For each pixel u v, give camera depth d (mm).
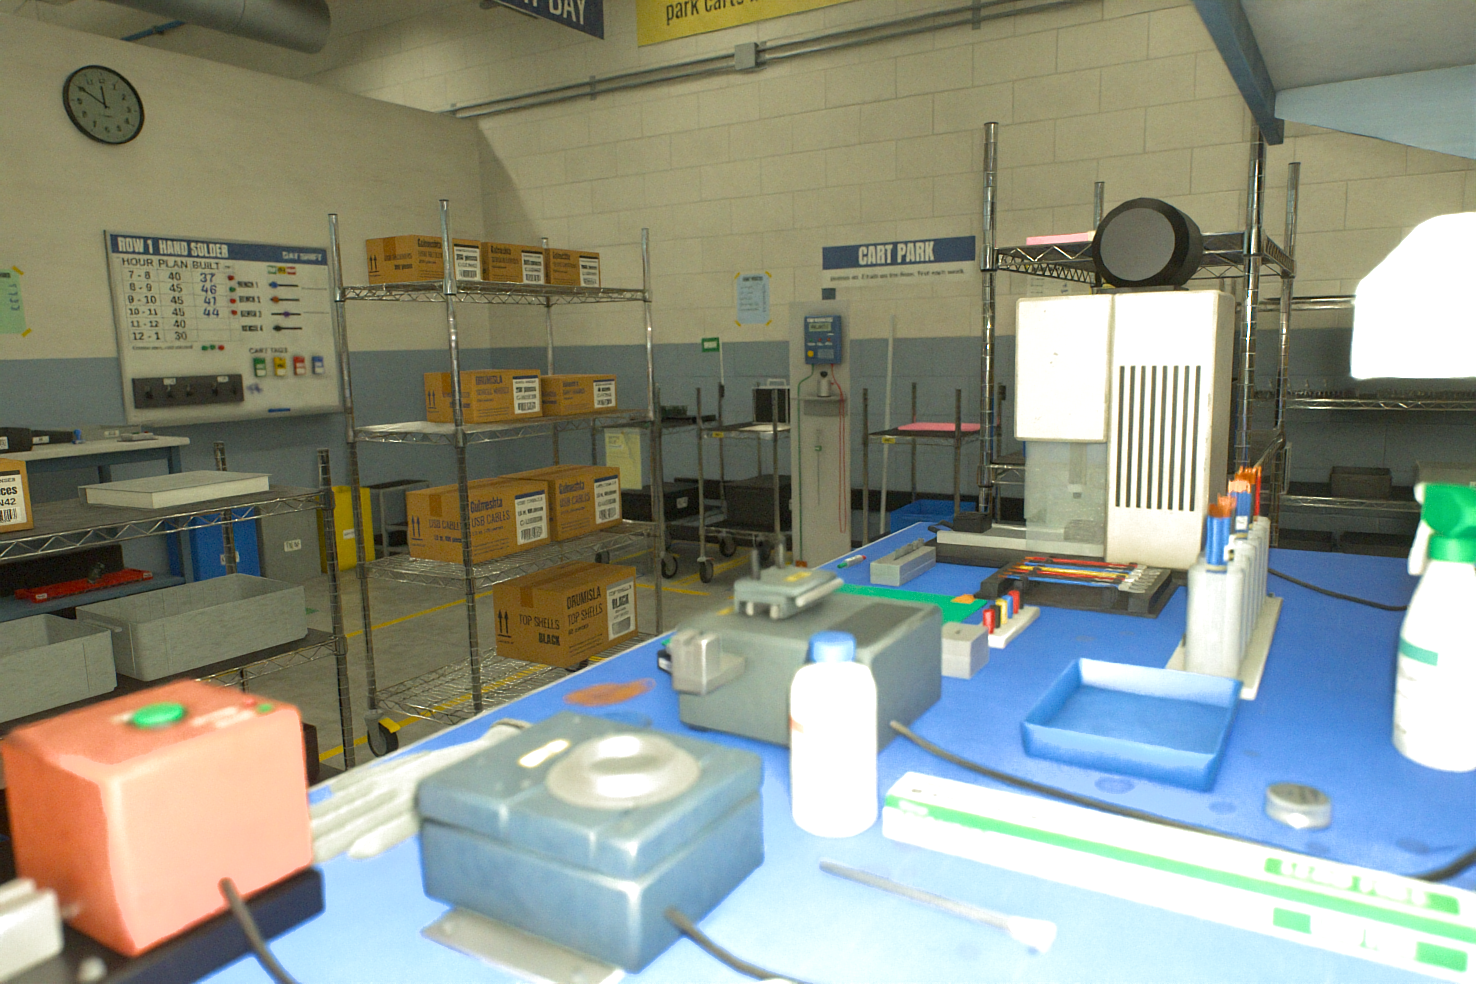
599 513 3428
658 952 564
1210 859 613
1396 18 1047
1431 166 4091
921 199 5211
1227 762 820
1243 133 4419
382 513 5895
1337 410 4384
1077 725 895
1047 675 1040
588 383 3337
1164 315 1381
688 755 650
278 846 604
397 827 723
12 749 570
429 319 6470
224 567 5074
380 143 6072
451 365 2661
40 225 4548
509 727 907
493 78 6580
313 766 2439
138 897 535
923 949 580
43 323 4583
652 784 601
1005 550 1591
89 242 4727
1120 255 1432
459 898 618
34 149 4510
